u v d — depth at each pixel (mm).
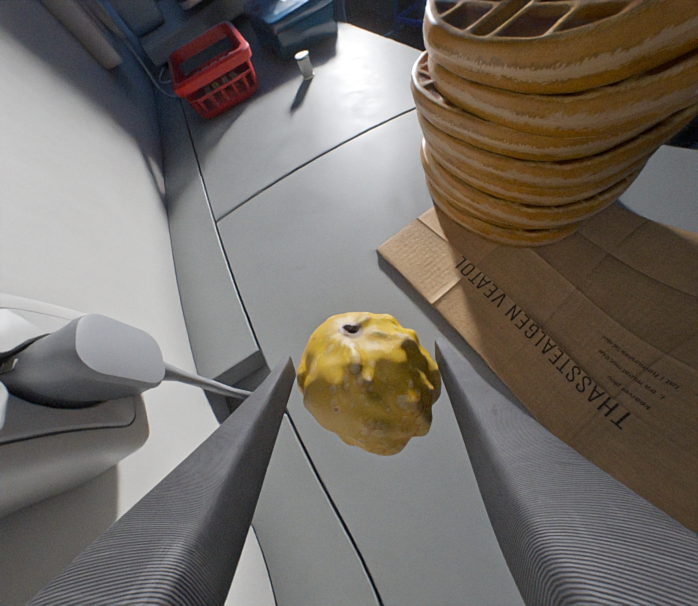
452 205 232
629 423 153
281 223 302
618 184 163
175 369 146
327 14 476
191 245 331
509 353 192
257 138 394
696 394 153
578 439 156
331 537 173
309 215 296
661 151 226
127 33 854
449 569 150
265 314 261
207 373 252
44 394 88
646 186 216
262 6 503
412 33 2260
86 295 170
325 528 177
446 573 149
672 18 93
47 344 90
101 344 98
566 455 51
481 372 196
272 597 165
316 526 179
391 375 106
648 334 169
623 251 195
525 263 214
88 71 385
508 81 116
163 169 451
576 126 115
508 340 195
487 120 140
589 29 96
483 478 62
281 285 269
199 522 50
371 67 412
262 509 192
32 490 92
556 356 181
